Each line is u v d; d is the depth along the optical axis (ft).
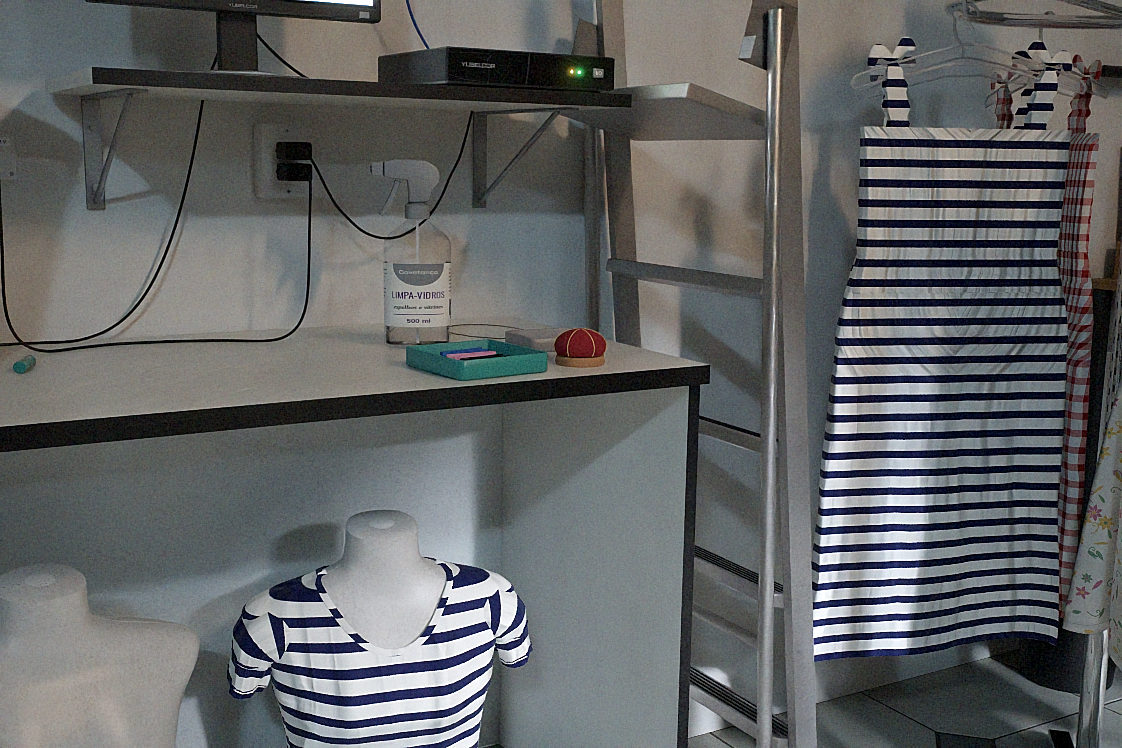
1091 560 6.409
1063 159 6.284
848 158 7.895
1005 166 6.229
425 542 6.723
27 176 5.480
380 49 6.209
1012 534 6.573
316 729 5.488
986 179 6.220
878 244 6.177
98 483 5.797
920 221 6.195
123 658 5.014
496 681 7.097
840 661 8.562
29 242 5.525
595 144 6.726
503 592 5.896
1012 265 6.328
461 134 6.504
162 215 5.795
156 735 5.000
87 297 5.683
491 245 6.694
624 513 5.850
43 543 5.715
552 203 6.846
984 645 9.318
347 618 5.581
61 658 4.868
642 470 5.692
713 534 7.806
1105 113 9.081
